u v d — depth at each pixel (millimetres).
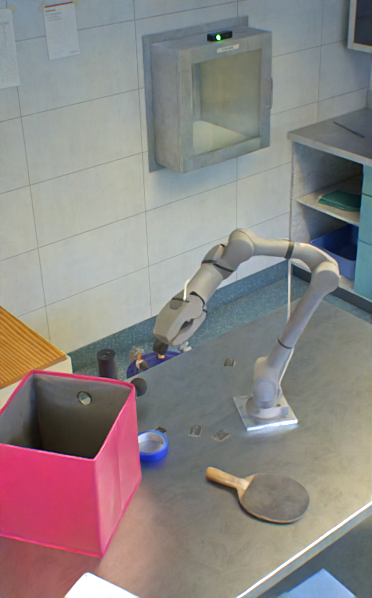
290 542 1804
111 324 4033
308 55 4218
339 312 2670
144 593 1694
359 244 4201
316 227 4760
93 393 1930
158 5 3520
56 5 3214
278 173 4405
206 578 1724
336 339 2527
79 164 3563
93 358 4033
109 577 1734
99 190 3684
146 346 4171
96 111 3518
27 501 1765
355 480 1971
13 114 3273
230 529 1844
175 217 4042
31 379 1947
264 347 2500
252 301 4542
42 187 3486
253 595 1710
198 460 2053
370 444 2086
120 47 3476
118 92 3554
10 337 2818
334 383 2324
